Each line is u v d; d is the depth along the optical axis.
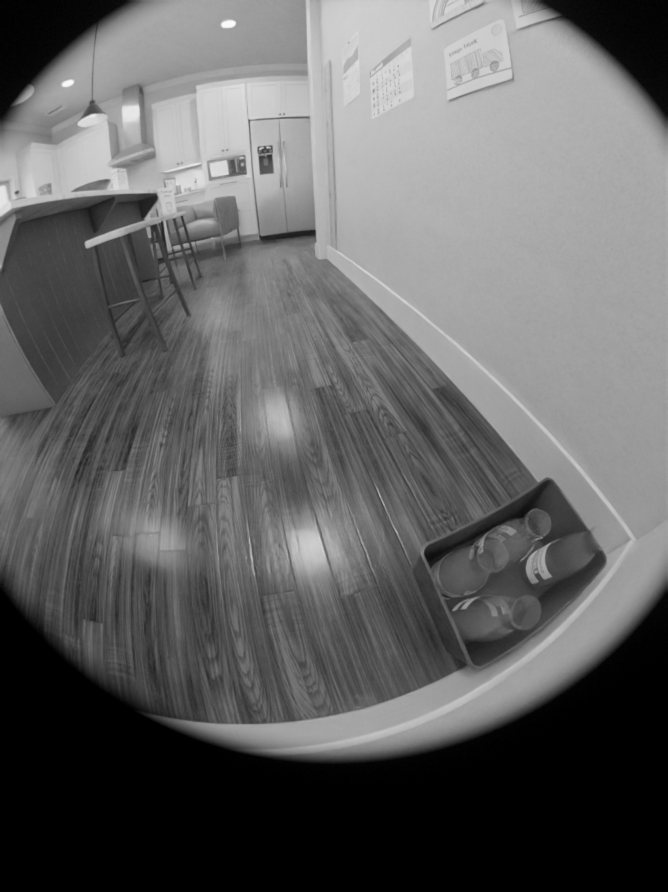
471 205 0.657
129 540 0.441
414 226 0.986
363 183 1.332
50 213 0.735
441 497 0.572
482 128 0.494
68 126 1.791
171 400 0.889
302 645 0.304
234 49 1.819
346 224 1.763
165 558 0.427
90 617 0.234
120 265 1.621
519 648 0.192
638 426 0.285
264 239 3.548
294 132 2.724
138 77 1.682
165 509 0.537
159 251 3.193
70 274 1.006
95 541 0.408
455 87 0.493
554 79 0.230
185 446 0.718
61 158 1.911
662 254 0.198
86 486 0.539
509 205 0.526
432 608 0.325
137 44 1.014
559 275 0.447
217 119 2.463
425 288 1.025
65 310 0.967
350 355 1.098
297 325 1.331
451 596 0.316
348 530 0.523
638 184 0.195
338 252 2.059
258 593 0.394
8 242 0.435
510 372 0.663
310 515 0.557
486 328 0.734
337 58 1.081
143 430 0.758
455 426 0.759
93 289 1.254
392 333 1.236
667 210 0.159
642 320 0.269
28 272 0.661
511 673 0.141
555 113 0.283
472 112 0.495
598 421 0.387
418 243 0.993
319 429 0.783
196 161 2.899
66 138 1.900
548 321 0.507
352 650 0.295
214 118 2.441
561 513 0.373
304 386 0.948
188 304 1.680
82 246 1.106
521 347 0.609
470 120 0.517
